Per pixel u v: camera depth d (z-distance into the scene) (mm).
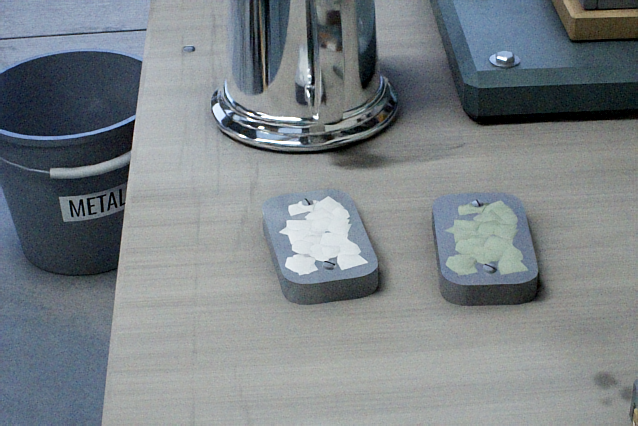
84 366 2061
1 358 2080
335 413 588
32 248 2256
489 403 591
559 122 796
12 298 2211
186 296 661
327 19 703
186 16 931
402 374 609
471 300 648
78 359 2076
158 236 706
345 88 770
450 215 694
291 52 752
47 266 2262
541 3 859
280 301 657
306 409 591
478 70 783
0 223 2400
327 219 692
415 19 918
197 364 618
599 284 662
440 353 621
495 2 861
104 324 2148
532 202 725
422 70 855
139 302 658
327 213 696
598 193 731
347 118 775
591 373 606
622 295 654
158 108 821
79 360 2074
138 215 723
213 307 654
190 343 631
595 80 783
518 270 652
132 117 2123
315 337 633
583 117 801
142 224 715
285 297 659
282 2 738
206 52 883
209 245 698
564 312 644
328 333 635
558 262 678
